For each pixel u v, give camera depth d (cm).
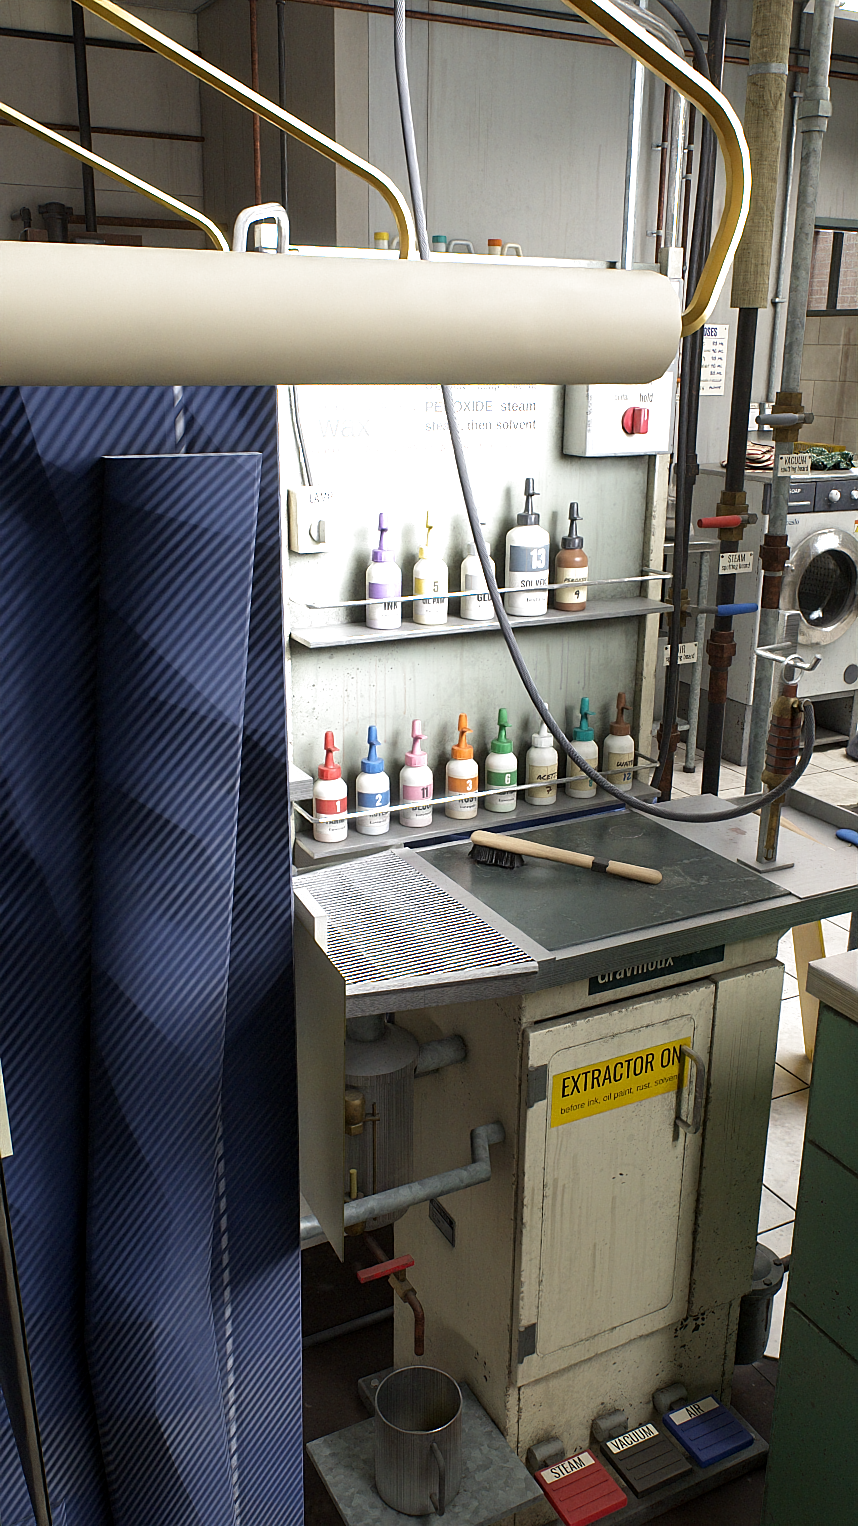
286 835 20.3
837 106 511.3
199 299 10.5
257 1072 21.4
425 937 146.5
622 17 11.8
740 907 149.9
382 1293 219.1
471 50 435.8
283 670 19.4
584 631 179.6
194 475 17.6
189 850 19.2
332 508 152.8
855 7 370.6
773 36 169.6
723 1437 166.7
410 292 11.3
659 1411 175.0
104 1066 19.5
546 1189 153.0
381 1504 154.3
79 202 517.9
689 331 13.3
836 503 481.1
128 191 525.4
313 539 152.7
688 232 495.1
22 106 499.1
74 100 507.0
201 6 507.2
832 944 350.0
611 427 165.7
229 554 18.1
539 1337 159.4
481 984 133.9
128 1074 19.8
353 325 11.1
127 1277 20.7
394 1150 153.1
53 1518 21.2
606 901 150.1
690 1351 177.2
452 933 141.5
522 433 166.4
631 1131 157.1
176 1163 20.7
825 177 517.9
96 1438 21.5
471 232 453.7
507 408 164.4
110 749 18.2
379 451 157.8
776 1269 191.3
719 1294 173.7
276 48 454.5
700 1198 166.6
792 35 492.8
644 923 144.4
